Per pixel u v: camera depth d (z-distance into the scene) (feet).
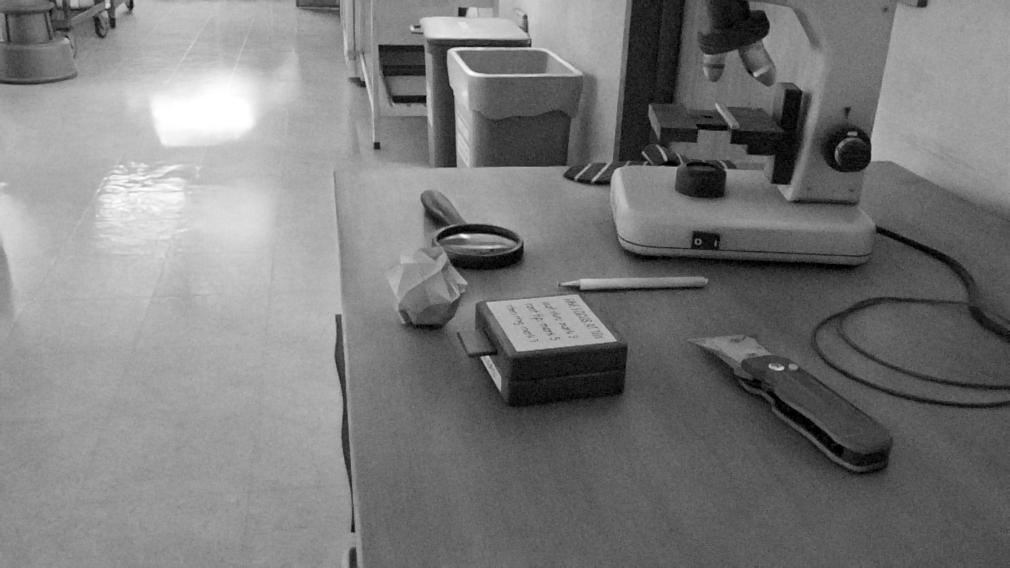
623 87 8.017
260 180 11.627
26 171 11.620
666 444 1.999
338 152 12.846
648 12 7.779
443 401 2.126
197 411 6.784
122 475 6.062
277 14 23.696
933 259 3.027
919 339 2.498
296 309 8.363
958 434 2.077
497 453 1.947
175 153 12.533
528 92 8.753
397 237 3.037
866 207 3.479
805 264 2.950
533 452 1.954
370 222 3.154
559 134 9.050
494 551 1.669
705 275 2.842
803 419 2.093
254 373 7.308
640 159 8.266
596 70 8.928
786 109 2.926
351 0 16.279
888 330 2.541
